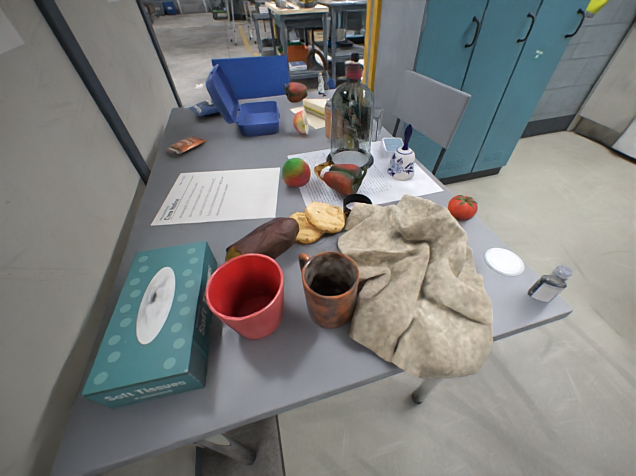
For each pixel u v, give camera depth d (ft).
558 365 3.455
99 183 2.061
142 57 3.602
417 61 4.131
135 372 1.051
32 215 1.425
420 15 3.825
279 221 1.635
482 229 1.856
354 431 3.013
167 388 1.114
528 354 3.560
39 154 1.558
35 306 1.329
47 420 1.264
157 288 1.270
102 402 1.075
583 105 7.598
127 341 1.140
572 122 7.947
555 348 3.607
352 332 1.295
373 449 2.898
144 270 1.410
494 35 4.182
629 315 3.915
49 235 1.503
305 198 2.147
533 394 3.230
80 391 1.192
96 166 2.071
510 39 4.296
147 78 3.615
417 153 5.346
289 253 1.740
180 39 20.659
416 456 2.848
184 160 2.628
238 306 1.432
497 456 2.833
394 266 1.576
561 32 4.455
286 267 1.660
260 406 1.135
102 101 2.281
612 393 3.219
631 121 6.709
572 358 3.512
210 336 1.358
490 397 3.218
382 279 1.425
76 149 1.885
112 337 1.154
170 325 1.187
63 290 1.515
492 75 4.639
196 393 1.176
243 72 4.782
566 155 7.147
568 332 3.757
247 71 4.782
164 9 32.265
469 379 3.362
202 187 2.285
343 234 1.812
